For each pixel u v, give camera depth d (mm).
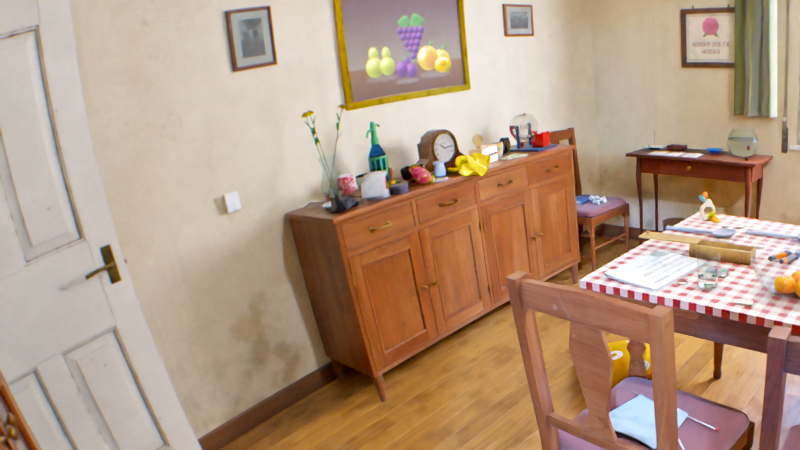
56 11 1044
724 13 3350
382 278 2361
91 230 1395
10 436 487
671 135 3974
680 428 1537
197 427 2074
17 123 1058
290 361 2472
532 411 2440
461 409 2463
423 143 2663
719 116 3723
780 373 978
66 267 1337
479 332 3140
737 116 3658
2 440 476
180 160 1770
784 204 3774
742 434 1568
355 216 2134
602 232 4652
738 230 2151
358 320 2288
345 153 2477
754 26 3186
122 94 1473
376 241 2278
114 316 1537
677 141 3972
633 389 1719
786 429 2262
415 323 2591
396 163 2765
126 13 1370
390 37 2481
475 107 3140
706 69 3609
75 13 1195
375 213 2235
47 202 1228
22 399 1248
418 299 2574
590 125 4176
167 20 1526
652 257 1866
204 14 1651
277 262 2301
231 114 1911
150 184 1683
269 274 2277
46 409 1340
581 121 4067
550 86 3665
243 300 2185
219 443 2173
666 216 4303
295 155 2243
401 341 2538
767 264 1812
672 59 3694
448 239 2655
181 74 1660
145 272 1749
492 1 2992
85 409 1477
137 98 1532
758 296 1584
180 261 1879
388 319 2442
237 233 2088
